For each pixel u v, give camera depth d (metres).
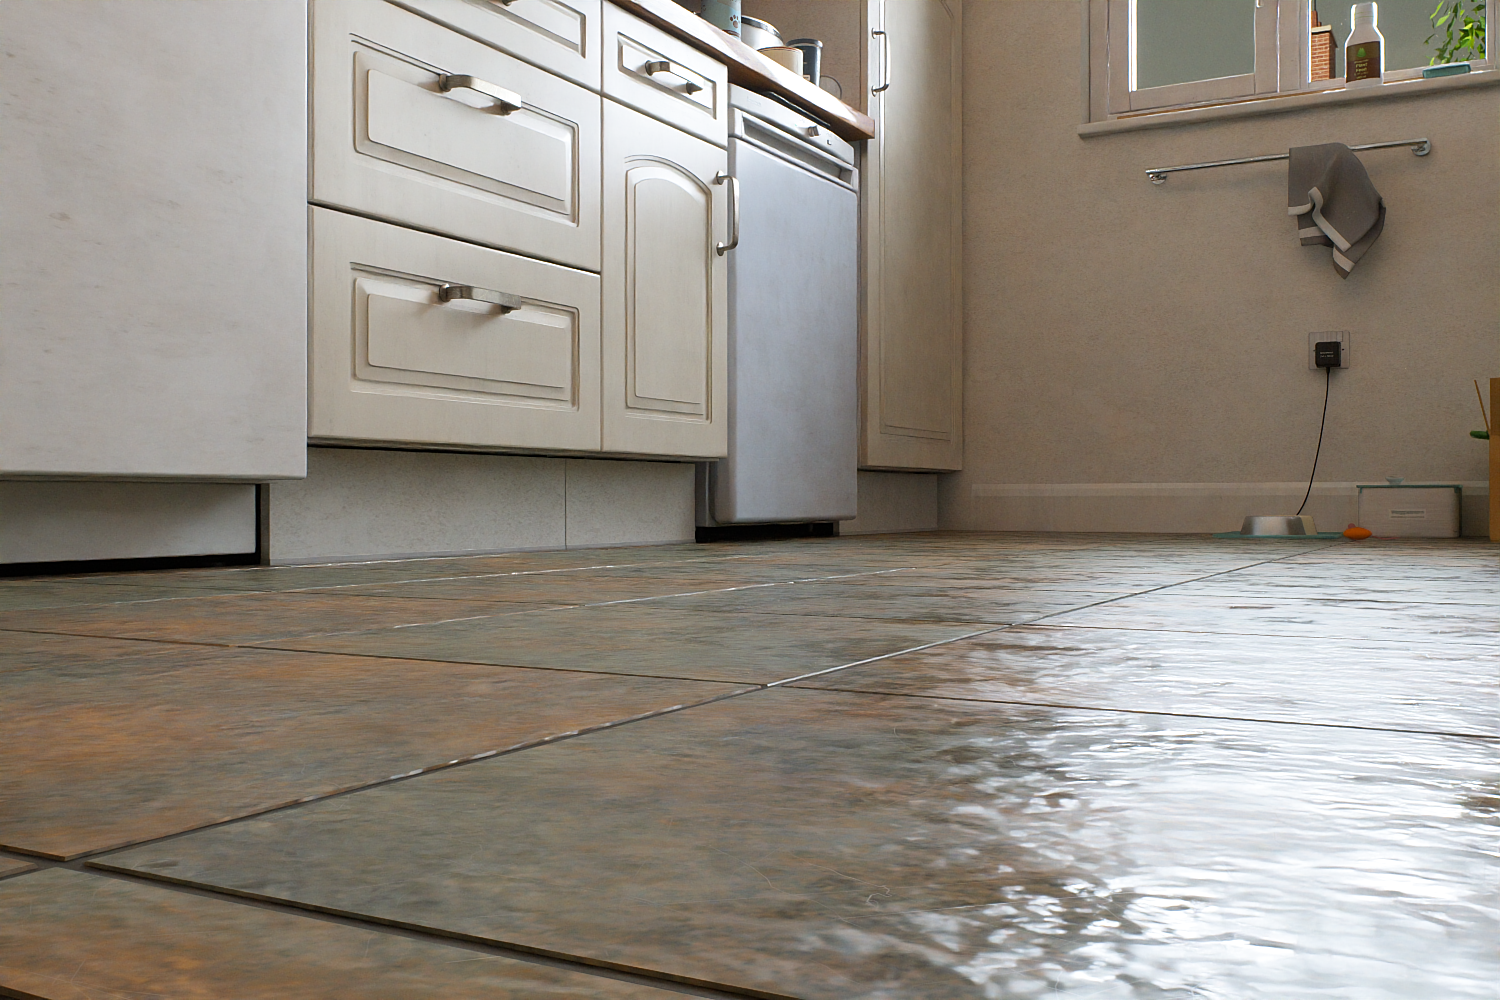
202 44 1.509
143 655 0.712
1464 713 0.515
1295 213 3.148
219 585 1.289
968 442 3.606
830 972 0.233
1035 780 0.392
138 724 0.491
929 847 0.317
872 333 3.089
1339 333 3.165
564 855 0.310
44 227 1.347
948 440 3.516
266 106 1.586
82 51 1.383
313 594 1.168
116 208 1.416
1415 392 3.100
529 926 0.259
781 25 3.175
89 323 1.389
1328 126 3.189
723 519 2.561
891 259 3.183
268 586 1.273
